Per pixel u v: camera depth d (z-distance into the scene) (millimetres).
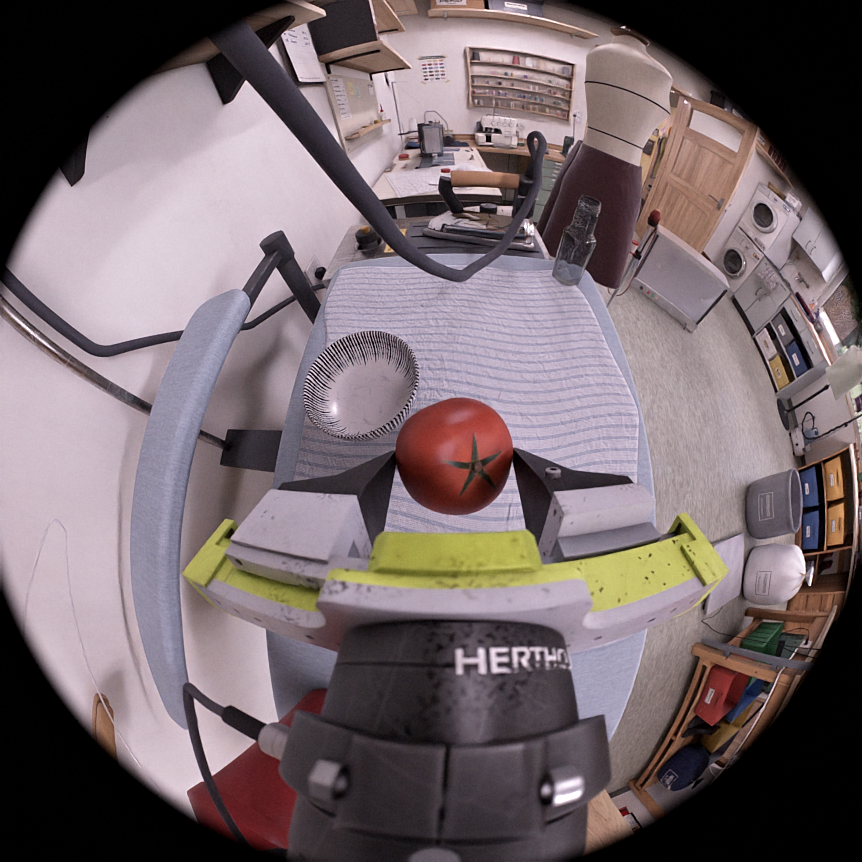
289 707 147
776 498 511
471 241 395
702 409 1080
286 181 358
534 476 96
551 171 1183
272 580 61
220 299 197
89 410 112
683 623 688
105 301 107
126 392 148
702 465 974
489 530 203
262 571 58
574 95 567
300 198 432
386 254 419
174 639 97
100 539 110
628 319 1346
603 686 131
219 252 271
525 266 305
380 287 309
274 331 470
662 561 51
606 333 258
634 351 1260
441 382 252
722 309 1360
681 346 1246
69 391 81
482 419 120
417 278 308
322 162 61
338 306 305
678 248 893
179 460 146
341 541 68
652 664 644
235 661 266
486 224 359
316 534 66
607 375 238
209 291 277
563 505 70
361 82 379
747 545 707
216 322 183
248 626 336
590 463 211
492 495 124
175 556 128
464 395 245
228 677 231
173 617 105
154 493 131
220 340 181
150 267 156
